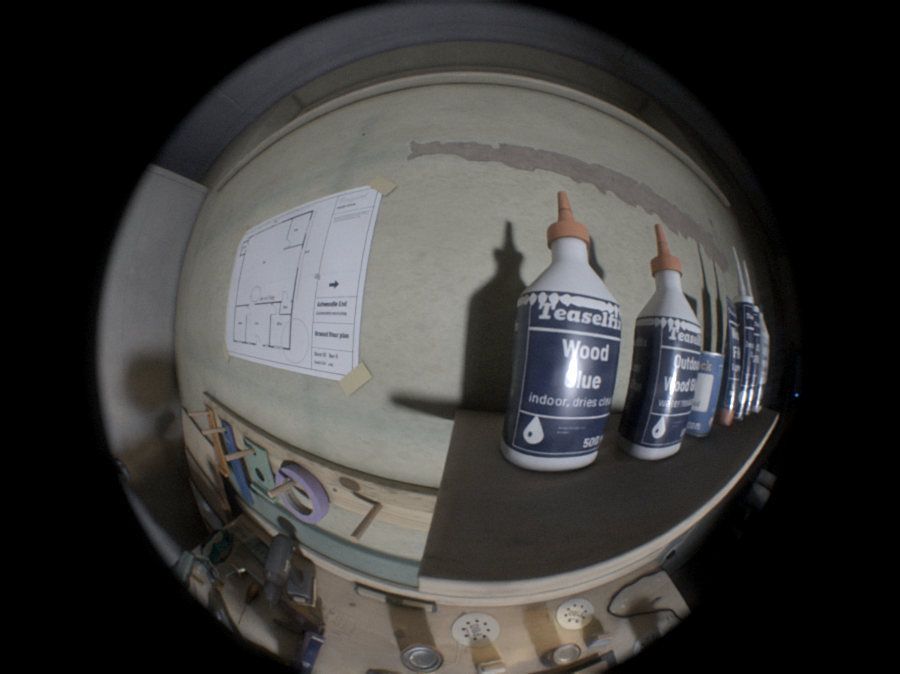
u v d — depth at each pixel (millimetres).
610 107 129
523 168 210
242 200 269
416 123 217
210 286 294
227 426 267
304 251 248
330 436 262
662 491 60
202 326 307
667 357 94
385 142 225
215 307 291
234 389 291
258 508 331
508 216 219
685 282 187
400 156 225
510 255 222
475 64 295
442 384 240
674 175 153
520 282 224
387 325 242
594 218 205
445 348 237
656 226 104
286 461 258
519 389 123
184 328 341
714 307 174
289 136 244
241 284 270
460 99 202
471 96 199
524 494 93
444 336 236
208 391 317
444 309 234
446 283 232
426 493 235
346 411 256
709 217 143
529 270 221
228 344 284
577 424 106
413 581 280
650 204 184
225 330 284
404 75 356
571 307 104
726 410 89
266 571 119
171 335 355
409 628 165
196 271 314
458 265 229
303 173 244
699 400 105
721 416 96
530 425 115
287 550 212
